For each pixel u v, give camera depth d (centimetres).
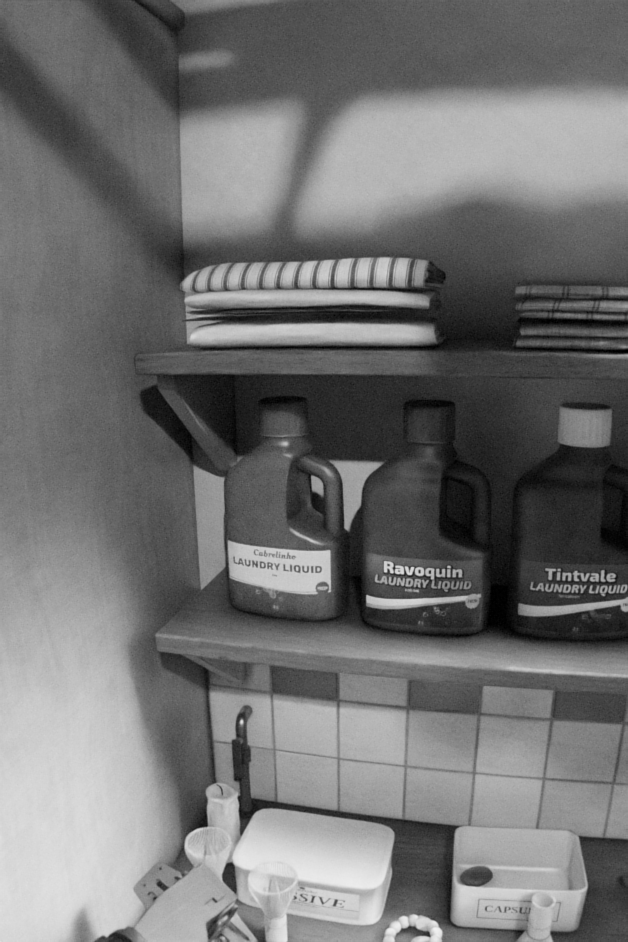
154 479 91.6
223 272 73.9
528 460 91.3
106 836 80.3
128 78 78.9
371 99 86.4
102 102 74.0
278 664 80.2
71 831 73.0
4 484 62.6
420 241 88.9
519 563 79.1
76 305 72.6
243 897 90.4
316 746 107.5
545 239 84.9
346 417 96.3
